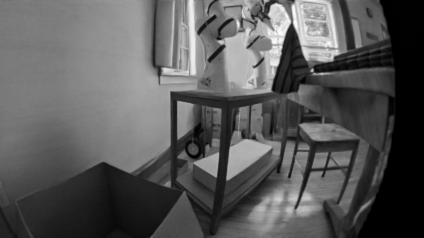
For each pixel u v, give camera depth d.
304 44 1.768
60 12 0.566
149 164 1.231
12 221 0.280
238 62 2.390
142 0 1.115
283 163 1.216
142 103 1.174
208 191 0.826
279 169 1.077
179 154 1.707
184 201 0.450
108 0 0.825
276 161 1.027
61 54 0.603
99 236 0.565
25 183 0.406
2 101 0.352
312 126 0.798
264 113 2.057
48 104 0.553
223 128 0.603
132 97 1.073
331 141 0.515
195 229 0.429
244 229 0.628
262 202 0.804
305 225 0.466
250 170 0.890
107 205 0.648
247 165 0.877
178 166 1.425
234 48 2.404
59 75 0.601
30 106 0.472
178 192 0.488
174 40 1.340
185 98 0.829
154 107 1.317
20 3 0.374
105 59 0.851
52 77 0.569
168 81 1.488
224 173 0.608
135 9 1.053
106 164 0.653
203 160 1.014
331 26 1.500
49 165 0.534
